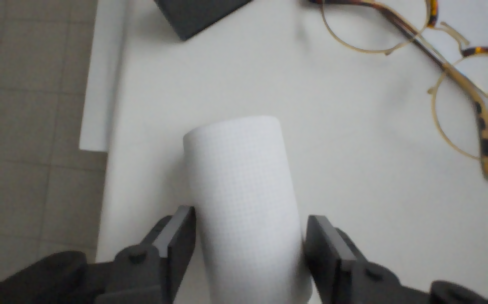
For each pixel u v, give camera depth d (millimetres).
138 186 139
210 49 139
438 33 125
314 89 131
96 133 164
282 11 135
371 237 123
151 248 73
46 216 1077
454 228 119
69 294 60
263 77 134
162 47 142
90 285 63
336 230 103
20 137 1113
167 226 89
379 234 123
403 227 122
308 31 133
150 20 144
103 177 1055
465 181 120
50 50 1118
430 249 120
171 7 111
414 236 121
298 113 131
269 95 133
